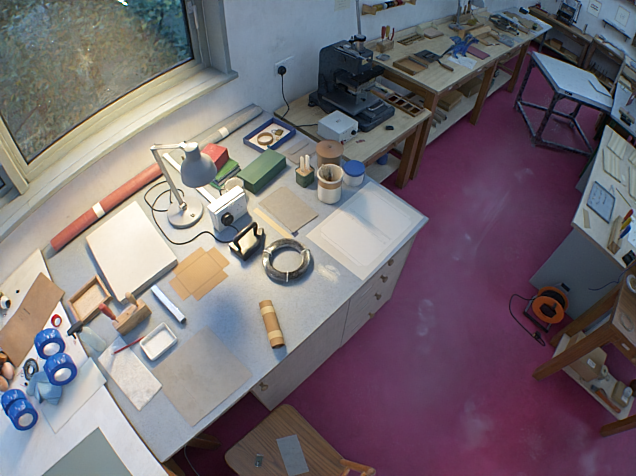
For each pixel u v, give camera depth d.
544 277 2.222
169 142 1.739
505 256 2.482
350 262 1.440
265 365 1.205
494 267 2.428
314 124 2.054
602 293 1.861
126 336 1.227
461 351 2.090
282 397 1.789
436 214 2.672
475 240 2.552
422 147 2.577
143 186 1.645
